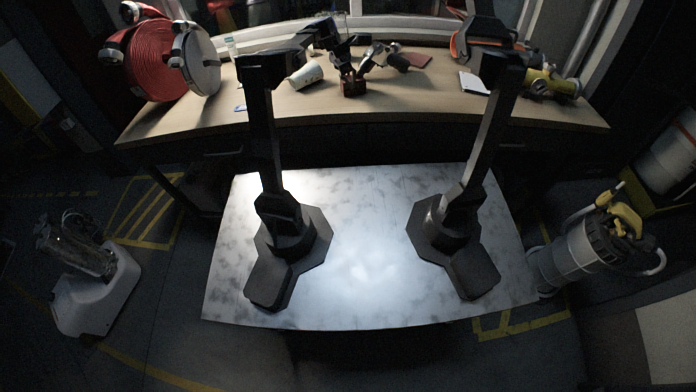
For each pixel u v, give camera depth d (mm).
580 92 590
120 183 1834
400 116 656
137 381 830
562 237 824
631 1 389
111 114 1541
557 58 884
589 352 693
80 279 952
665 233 953
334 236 582
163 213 1563
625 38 496
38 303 1025
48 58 822
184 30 569
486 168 374
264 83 311
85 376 771
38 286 1125
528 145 713
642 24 407
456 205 448
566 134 643
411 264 521
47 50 795
